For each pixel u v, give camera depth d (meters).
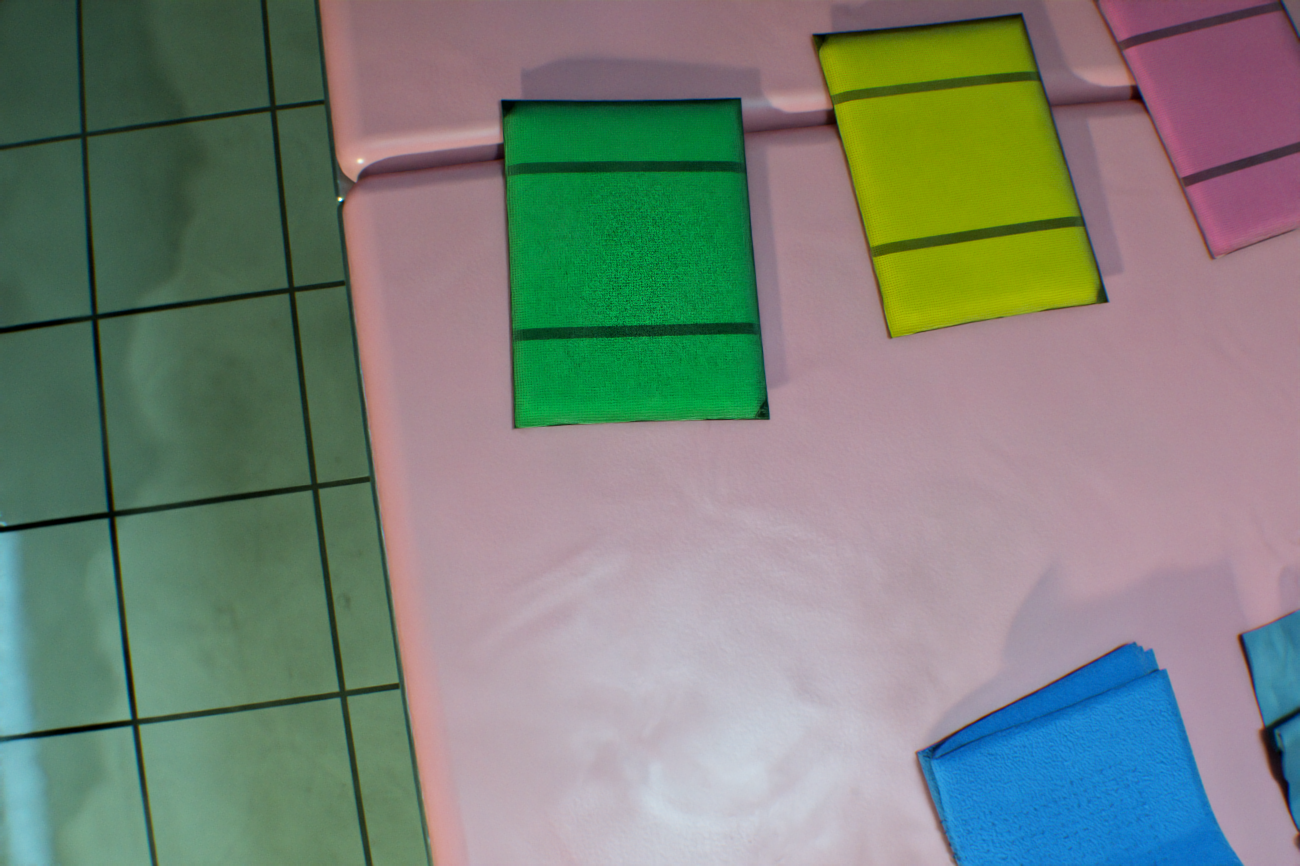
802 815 0.738
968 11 0.856
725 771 0.738
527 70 0.812
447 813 0.718
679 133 0.805
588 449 0.767
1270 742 0.777
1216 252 0.835
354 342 0.812
